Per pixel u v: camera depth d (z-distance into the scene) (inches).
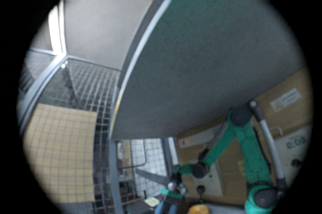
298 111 5.08
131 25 42.06
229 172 11.58
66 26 26.24
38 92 11.03
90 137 17.61
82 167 13.08
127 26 41.94
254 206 3.26
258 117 4.80
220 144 8.59
